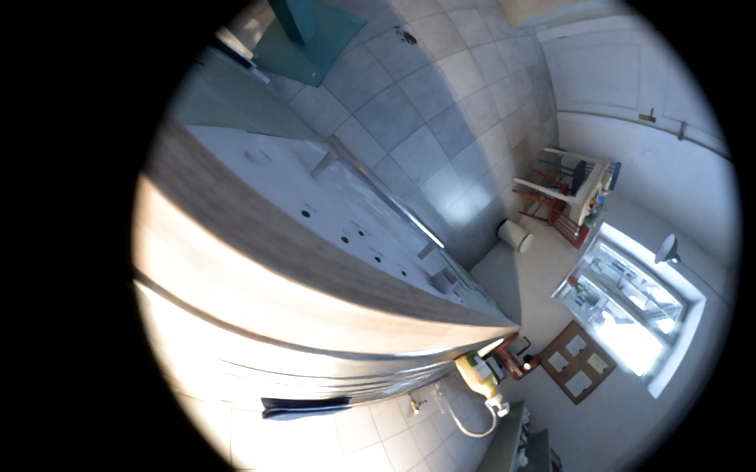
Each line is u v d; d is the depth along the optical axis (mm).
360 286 61
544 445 323
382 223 282
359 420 260
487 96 764
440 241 315
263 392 58
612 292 935
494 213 1459
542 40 485
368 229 195
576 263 1133
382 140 693
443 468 198
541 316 1122
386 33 329
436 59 514
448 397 616
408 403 446
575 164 1401
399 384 230
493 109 841
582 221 949
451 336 130
